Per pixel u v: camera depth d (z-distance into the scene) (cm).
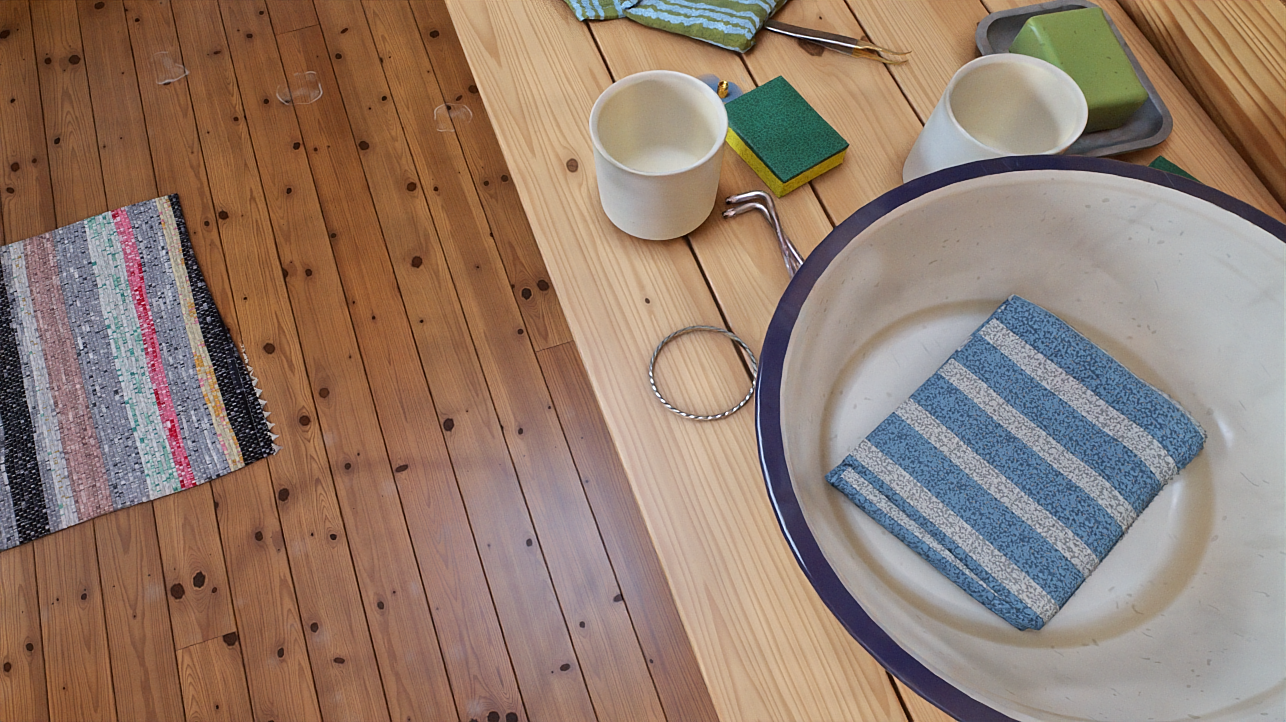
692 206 45.8
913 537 41.5
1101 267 44.3
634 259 50.1
